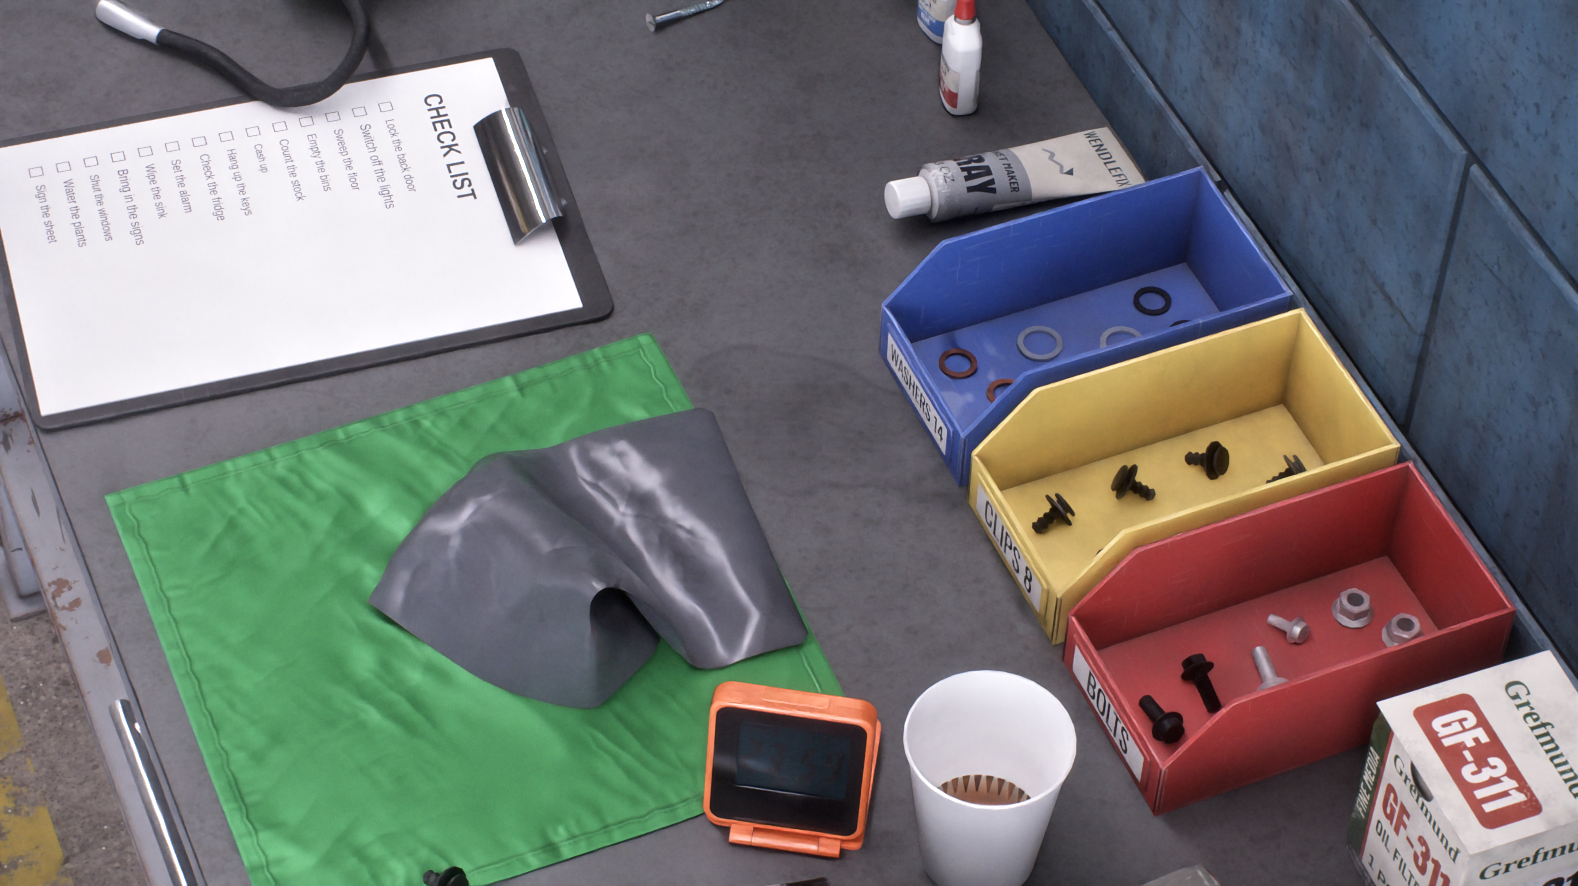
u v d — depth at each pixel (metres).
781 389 1.905
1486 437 1.731
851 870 1.698
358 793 1.720
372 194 1.989
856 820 1.692
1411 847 1.631
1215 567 1.777
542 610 1.737
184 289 1.937
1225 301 1.937
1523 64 1.593
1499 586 1.730
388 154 2.011
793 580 1.817
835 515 1.847
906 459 1.874
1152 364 1.830
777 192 2.005
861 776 1.674
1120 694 1.725
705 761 1.737
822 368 1.916
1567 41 1.551
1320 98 1.797
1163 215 1.935
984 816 1.618
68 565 2.655
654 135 2.034
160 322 1.920
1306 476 1.775
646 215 1.990
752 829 1.703
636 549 1.824
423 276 1.948
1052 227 1.903
